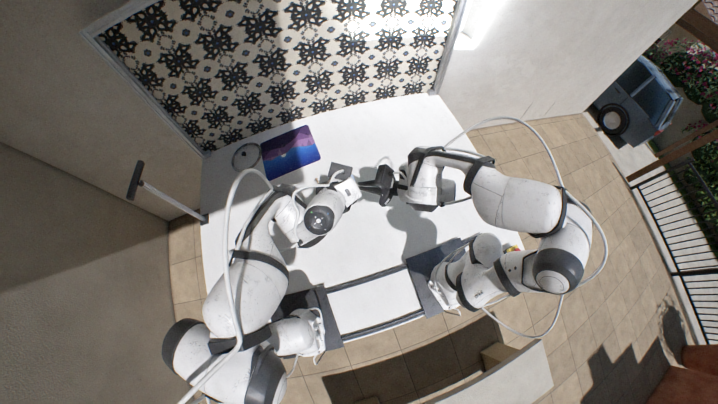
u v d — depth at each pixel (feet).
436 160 1.726
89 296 2.278
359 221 3.443
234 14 1.866
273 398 0.695
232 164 3.788
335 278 3.117
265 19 2.119
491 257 1.901
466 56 3.994
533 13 2.903
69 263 2.057
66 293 1.853
